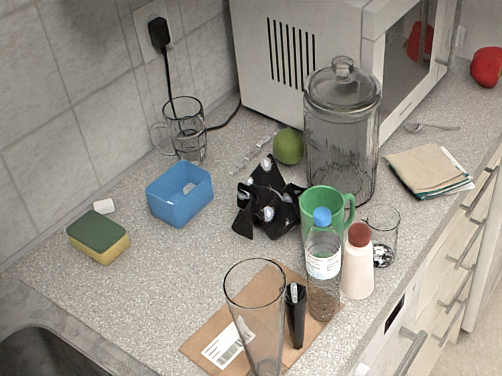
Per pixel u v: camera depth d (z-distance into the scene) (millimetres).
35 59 863
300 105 1143
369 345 1015
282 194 1015
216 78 1234
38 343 895
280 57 1098
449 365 2030
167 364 837
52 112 920
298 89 1121
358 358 904
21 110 873
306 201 945
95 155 1026
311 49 1047
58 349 896
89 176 1032
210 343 859
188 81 1163
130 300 908
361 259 872
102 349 846
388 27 992
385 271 968
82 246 951
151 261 962
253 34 1101
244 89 1204
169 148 1156
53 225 1003
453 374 2007
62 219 1021
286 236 1012
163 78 1101
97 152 1028
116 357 837
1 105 843
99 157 1036
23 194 928
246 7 1072
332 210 970
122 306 900
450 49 1216
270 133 1201
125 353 841
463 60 1422
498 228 1719
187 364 838
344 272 905
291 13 1024
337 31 993
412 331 1305
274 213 992
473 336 2114
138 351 849
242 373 828
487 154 1196
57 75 904
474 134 1227
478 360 2049
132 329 873
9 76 838
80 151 995
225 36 1211
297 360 850
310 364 846
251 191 972
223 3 1170
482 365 2036
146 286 928
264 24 1072
